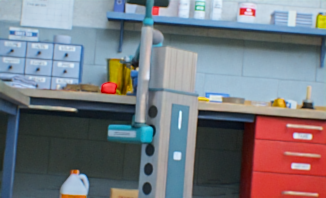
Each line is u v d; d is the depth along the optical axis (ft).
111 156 17.728
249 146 16.551
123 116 17.585
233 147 17.787
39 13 17.860
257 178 15.821
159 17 17.194
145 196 14.240
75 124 17.752
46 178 17.672
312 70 17.918
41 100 15.880
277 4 17.998
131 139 14.247
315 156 15.740
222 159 17.768
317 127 15.774
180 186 14.533
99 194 17.673
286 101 16.555
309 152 15.869
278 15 17.314
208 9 17.961
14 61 17.087
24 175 17.666
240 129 17.616
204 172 17.743
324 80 17.914
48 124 17.741
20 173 17.671
